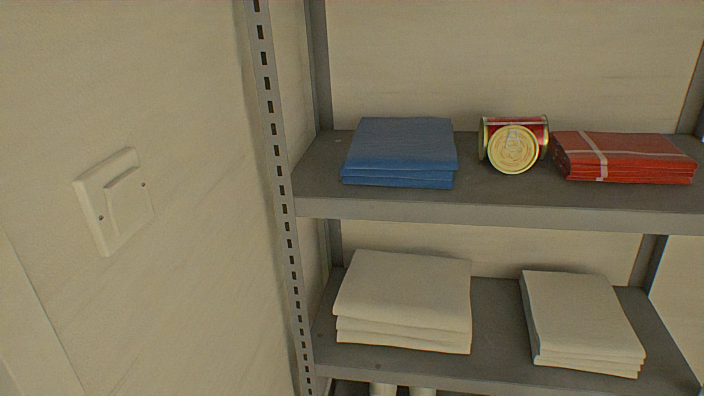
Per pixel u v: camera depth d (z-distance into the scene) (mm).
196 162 596
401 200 768
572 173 791
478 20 938
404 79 1022
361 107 1071
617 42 915
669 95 946
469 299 1059
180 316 572
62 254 383
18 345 336
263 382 879
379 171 804
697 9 865
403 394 1407
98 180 406
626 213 709
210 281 647
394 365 984
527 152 833
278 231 837
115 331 453
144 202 465
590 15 900
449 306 987
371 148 842
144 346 501
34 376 351
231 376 731
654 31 895
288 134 971
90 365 421
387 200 772
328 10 978
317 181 849
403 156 802
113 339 450
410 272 1103
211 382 663
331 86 1059
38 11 351
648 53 915
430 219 773
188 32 564
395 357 1004
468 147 961
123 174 431
